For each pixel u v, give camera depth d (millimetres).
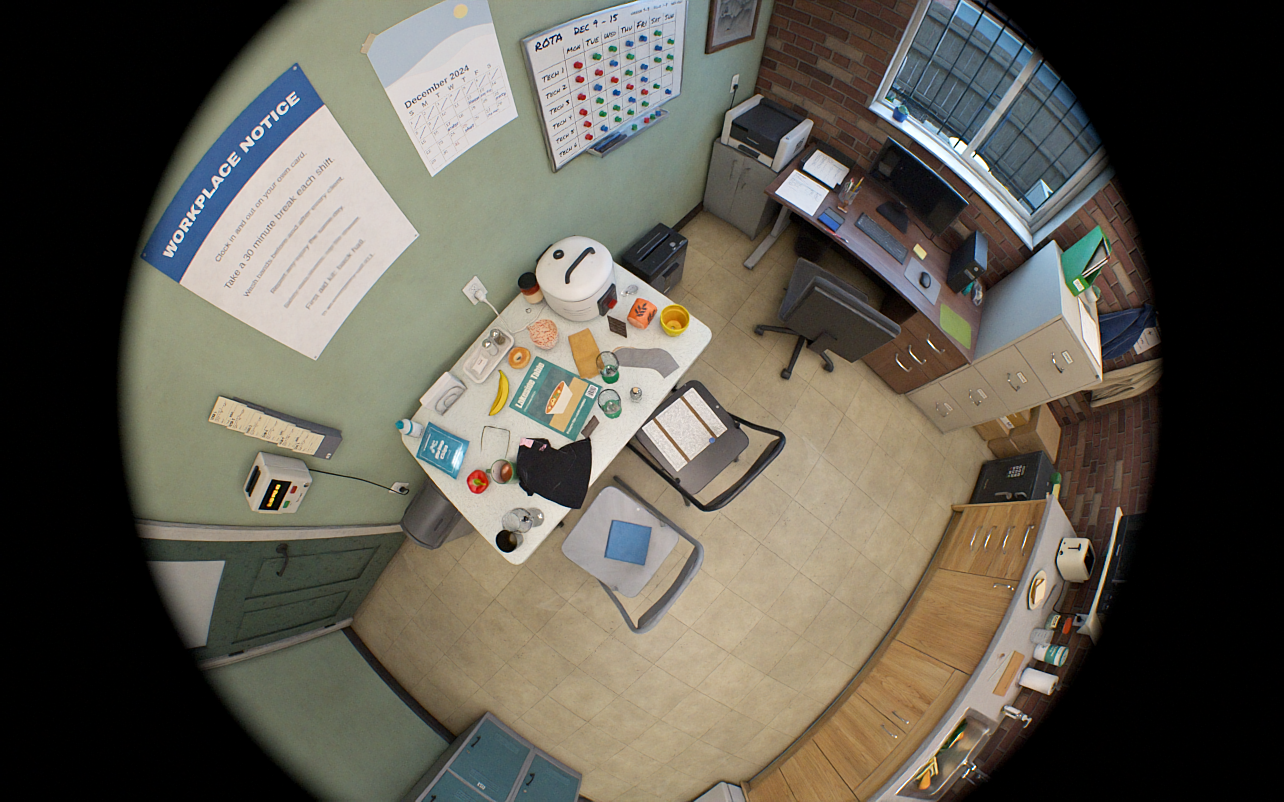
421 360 1145
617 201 1519
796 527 1809
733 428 1510
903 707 970
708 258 2261
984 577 1123
